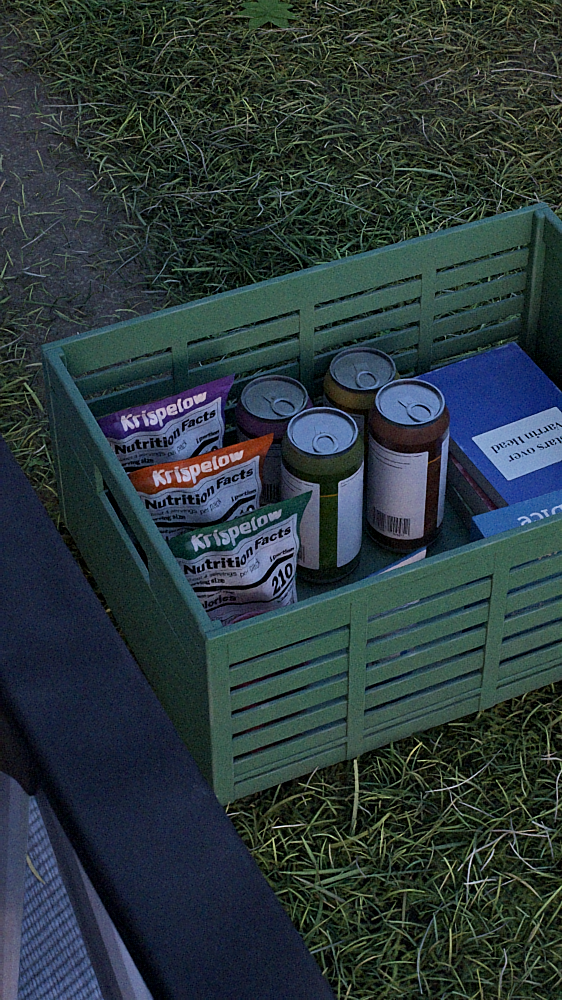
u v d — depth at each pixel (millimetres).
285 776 1482
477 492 1635
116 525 1497
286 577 1523
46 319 1884
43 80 2188
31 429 1779
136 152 2089
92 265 1940
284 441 1548
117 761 667
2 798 852
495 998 1355
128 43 2242
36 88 2181
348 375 1645
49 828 747
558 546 1431
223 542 1464
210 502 1537
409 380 1584
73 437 1541
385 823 1462
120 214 2008
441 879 1427
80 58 2227
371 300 1666
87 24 2281
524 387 1701
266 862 1441
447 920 1395
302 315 1643
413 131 2110
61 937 1391
